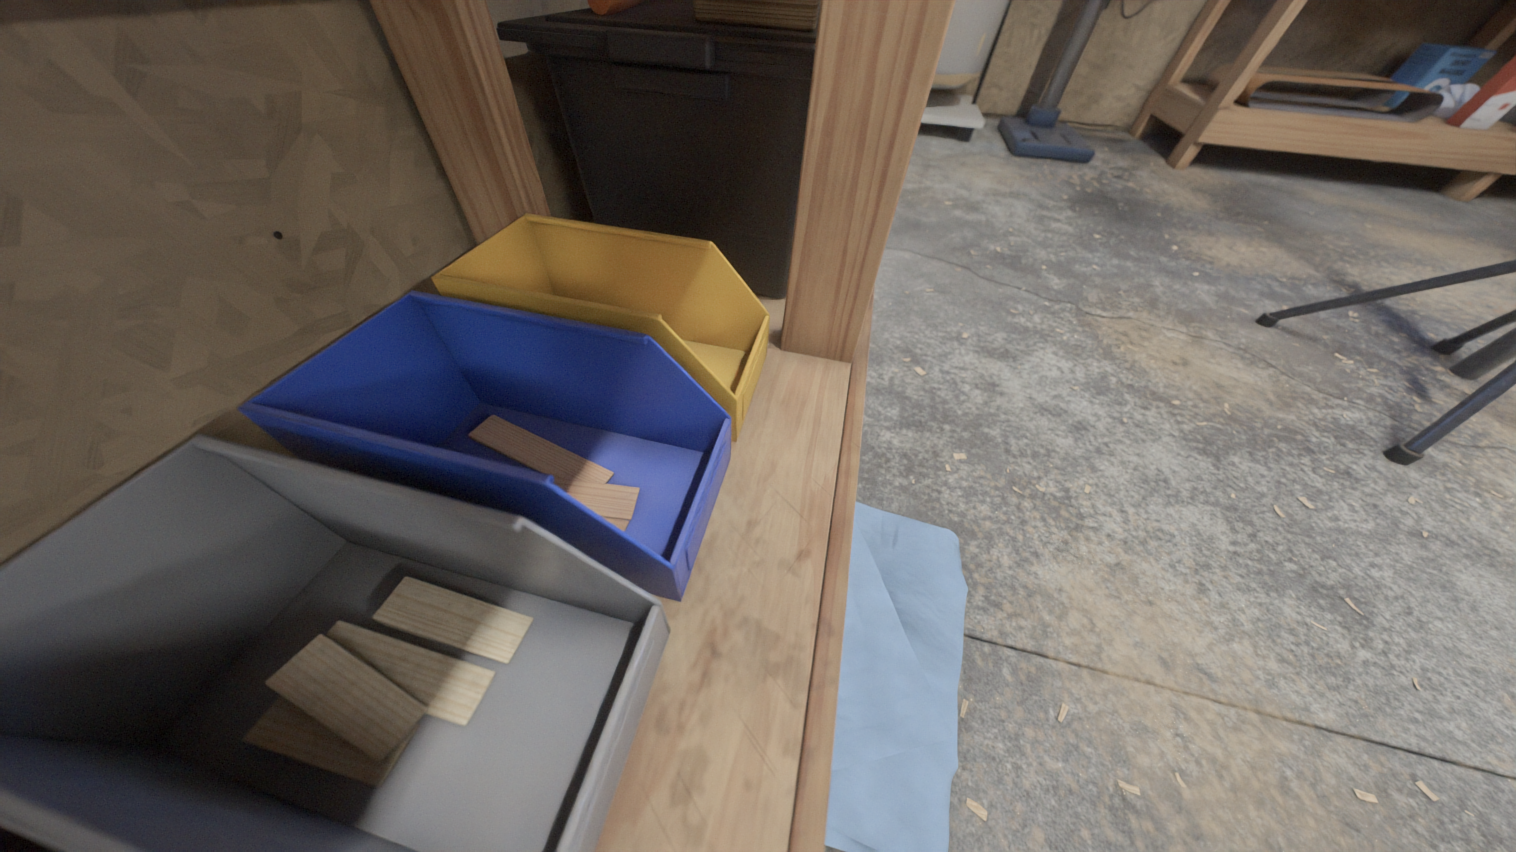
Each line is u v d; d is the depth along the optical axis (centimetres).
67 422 26.8
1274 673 48.0
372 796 23.5
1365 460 70.0
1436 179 173.8
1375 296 81.5
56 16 23.7
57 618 20.3
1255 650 49.6
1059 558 56.4
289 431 25.9
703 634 30.0
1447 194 159.8
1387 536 60.5
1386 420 76.6
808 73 38.1
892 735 40.8
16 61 22.8
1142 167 170.3
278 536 28.5
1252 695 46.5
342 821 22.8
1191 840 38.5
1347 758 43.0
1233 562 56.9
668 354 32.5
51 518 26.9
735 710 27.0
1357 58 173.6
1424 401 80.5
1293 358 88.1
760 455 40.8
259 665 27.4
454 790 23.7
